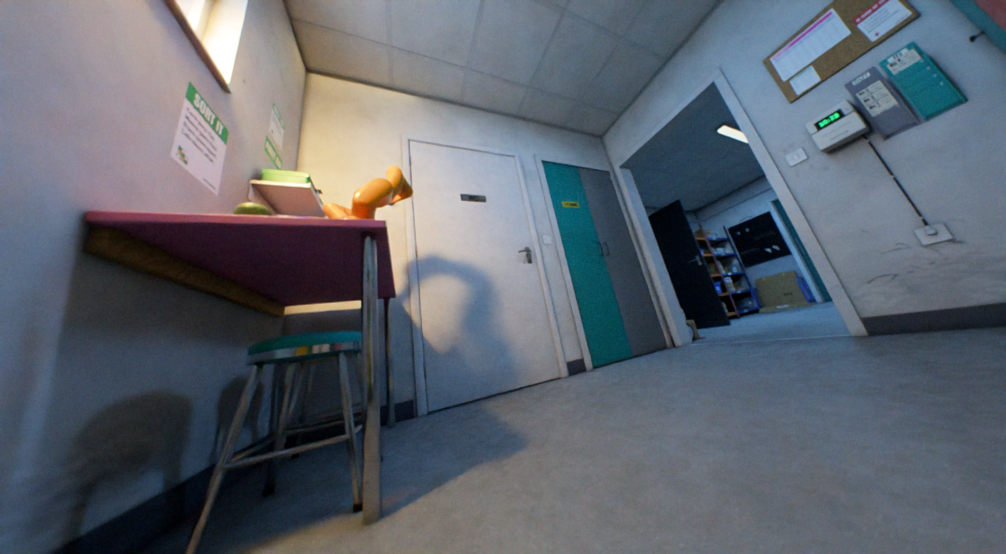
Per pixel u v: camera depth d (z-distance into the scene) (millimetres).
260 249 718
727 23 1869
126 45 594
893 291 1270
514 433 908
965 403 540
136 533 552
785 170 1628
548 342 1905
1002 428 437
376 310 674
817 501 375
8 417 385
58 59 466
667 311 2411
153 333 633
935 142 1142
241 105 1054
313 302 1329
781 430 593
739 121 1829
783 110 1620
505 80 2228
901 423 521
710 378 1135
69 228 476
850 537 310
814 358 1126
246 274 861
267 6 1310
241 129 1048
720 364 1358
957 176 1097
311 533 526
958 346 897
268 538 532
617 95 2571
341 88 1947
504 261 1993
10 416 387
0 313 384
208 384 805
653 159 3734
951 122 1102
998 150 1009
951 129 1103
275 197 1206
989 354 768
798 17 1530
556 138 2761
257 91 1185
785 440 550
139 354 596
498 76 2188
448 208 1959
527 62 2115
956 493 335
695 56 2087
